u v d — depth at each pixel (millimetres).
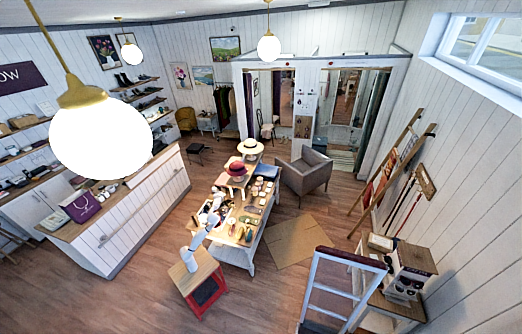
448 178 1463
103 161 531
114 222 2526
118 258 2659
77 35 3457
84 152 505
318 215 3215
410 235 1869
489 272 1022
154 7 1914
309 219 3156
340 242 2808
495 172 1080
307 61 2971
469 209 1218
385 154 2968
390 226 2363
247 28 4122
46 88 3184
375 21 3397
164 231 3179
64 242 2143
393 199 2402
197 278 1901
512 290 898
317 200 3478
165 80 5425
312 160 3408
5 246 3018
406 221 1990
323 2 2936
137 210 2726
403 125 2460
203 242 2967
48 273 2749
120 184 2759
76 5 1373
